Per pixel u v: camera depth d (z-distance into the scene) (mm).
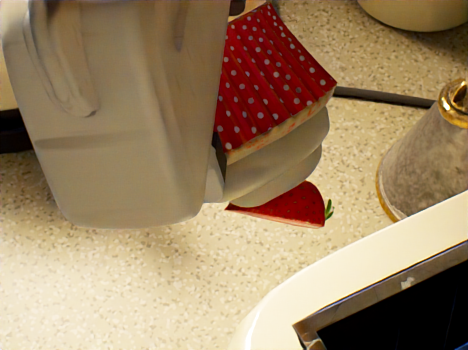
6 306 698
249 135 369
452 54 827
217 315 688
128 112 266
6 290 705
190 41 299
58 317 691
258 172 376
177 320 687
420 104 790
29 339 682
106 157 276
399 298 480
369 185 750
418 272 482
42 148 277
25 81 266
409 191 716
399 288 477
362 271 484
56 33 244
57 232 733
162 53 270
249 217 736
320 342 461
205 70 311
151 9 265
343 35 844
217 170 354
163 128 270
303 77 382
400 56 827
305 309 472
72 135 273
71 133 273
